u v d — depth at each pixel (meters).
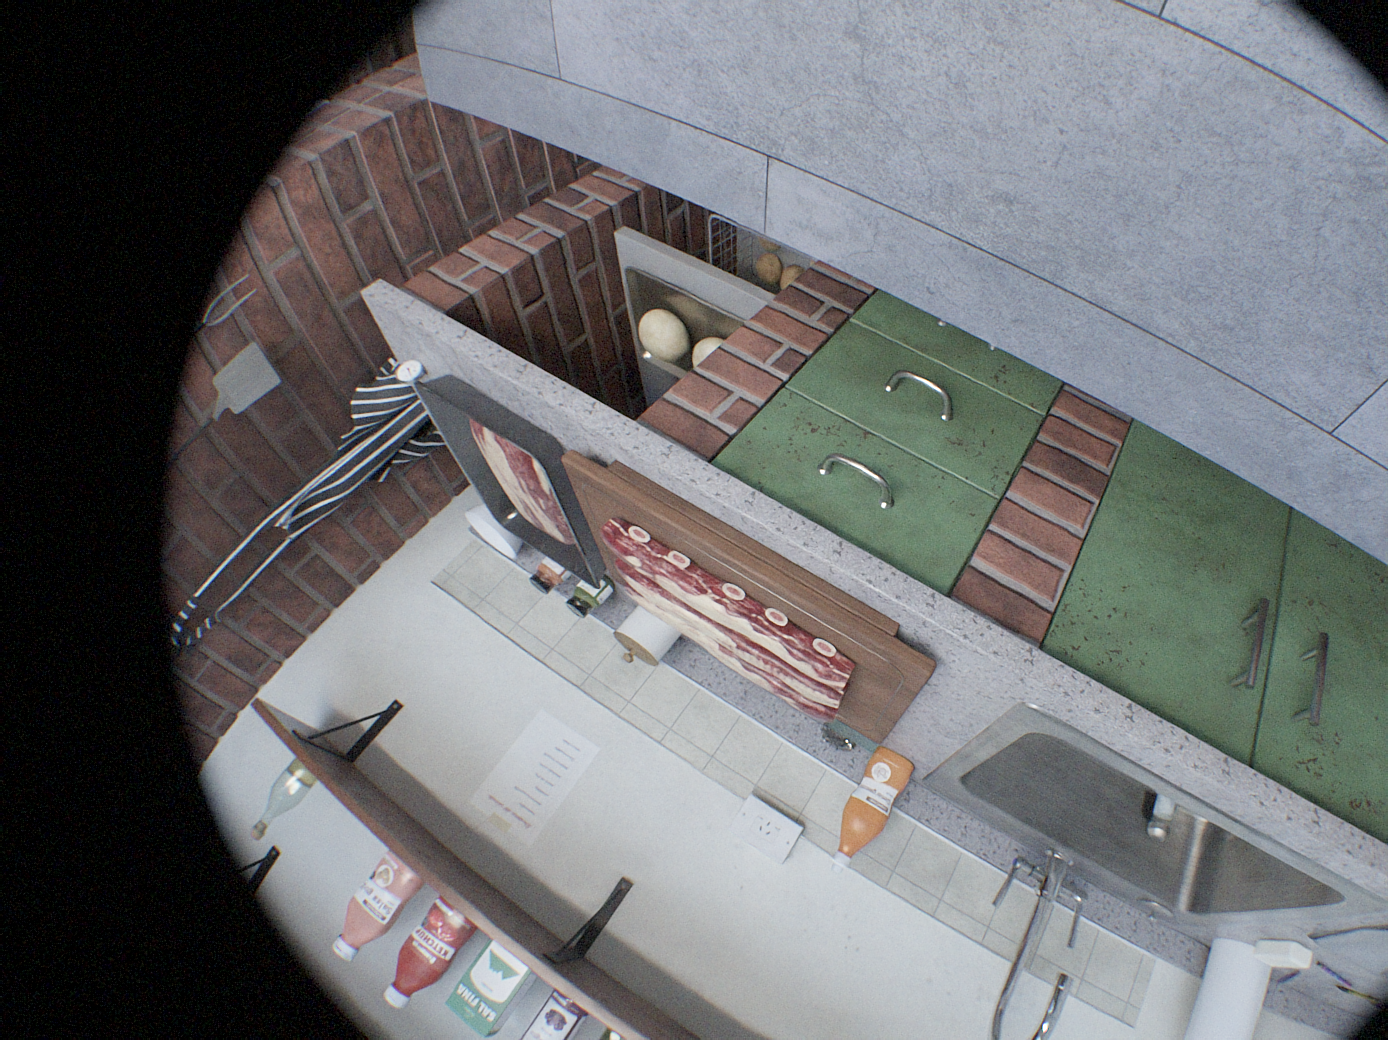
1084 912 1.074
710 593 0.767
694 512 0.756
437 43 0.589
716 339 1.144
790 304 0.972
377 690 1.111
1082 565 0.787
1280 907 0.785
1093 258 0.454
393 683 1.124
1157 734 0.644
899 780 1.059
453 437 0.949
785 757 1.163
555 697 1.165
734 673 1.223
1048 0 0.340
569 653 1.206
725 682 1.211
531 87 0.586
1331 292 0.380
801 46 0.437
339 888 0.920
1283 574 0.834
